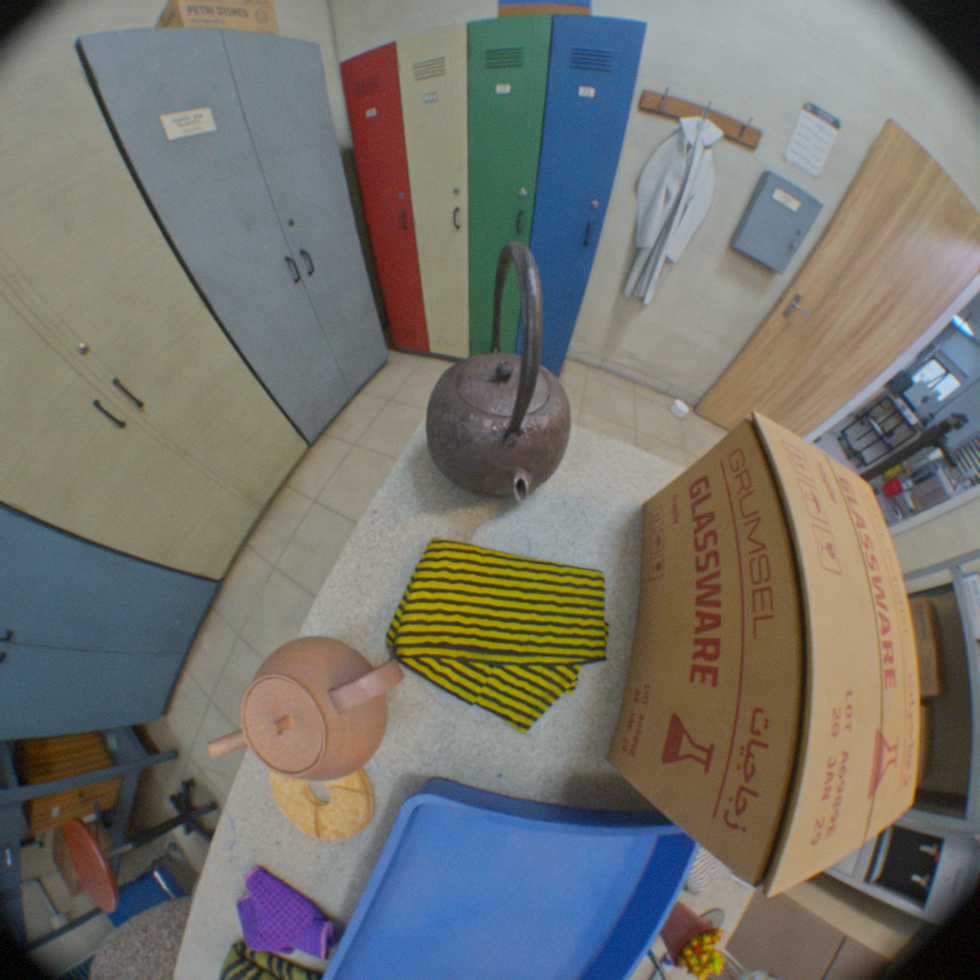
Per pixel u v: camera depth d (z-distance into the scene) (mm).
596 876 81
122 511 453
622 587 240
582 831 94
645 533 260
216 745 84
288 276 768
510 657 202
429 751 166
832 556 72
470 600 223
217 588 924
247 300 665
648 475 309
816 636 55
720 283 866
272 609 918
